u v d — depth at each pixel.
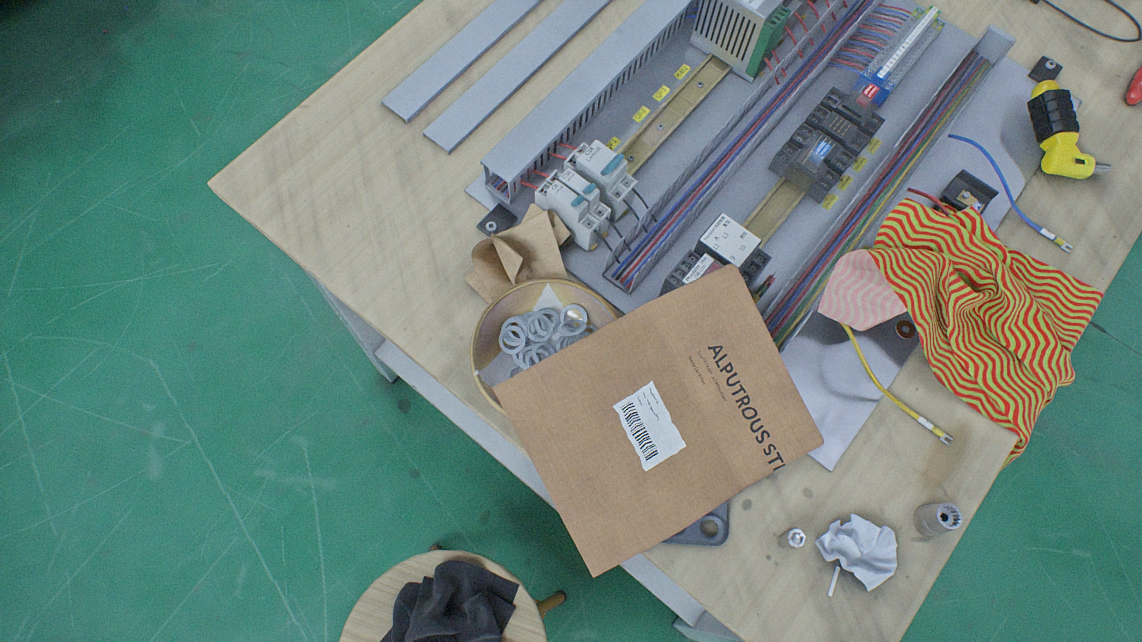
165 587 1.464
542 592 1.486
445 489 1.553
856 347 0.762
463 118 0.909
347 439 1.584
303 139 0.900
